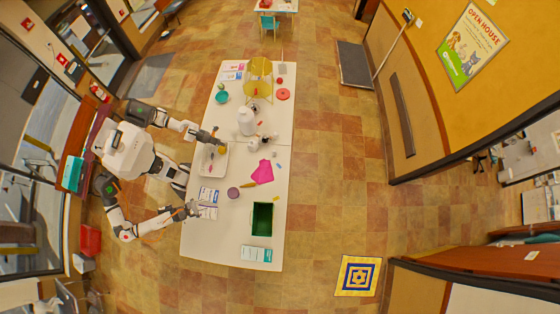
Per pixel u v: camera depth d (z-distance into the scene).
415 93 1.553
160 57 2.671
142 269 1.640
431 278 1.031
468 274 0.688
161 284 1.608
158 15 2.664
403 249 1.809
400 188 2.041
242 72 1.590
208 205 1.224
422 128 1.470
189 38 2.828
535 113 0.285
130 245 1.720
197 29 2.922
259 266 1.110
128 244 1.720
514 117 0.453
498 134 0.601
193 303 1.572
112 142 0.562
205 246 1.136
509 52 0.365
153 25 2.656
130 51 2.402
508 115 0.502
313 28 2.925
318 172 2.082
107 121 0.663
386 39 2.015
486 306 0.383
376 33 2.285
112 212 0.647
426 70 1.326
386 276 1.705
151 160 0.892
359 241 1.850
